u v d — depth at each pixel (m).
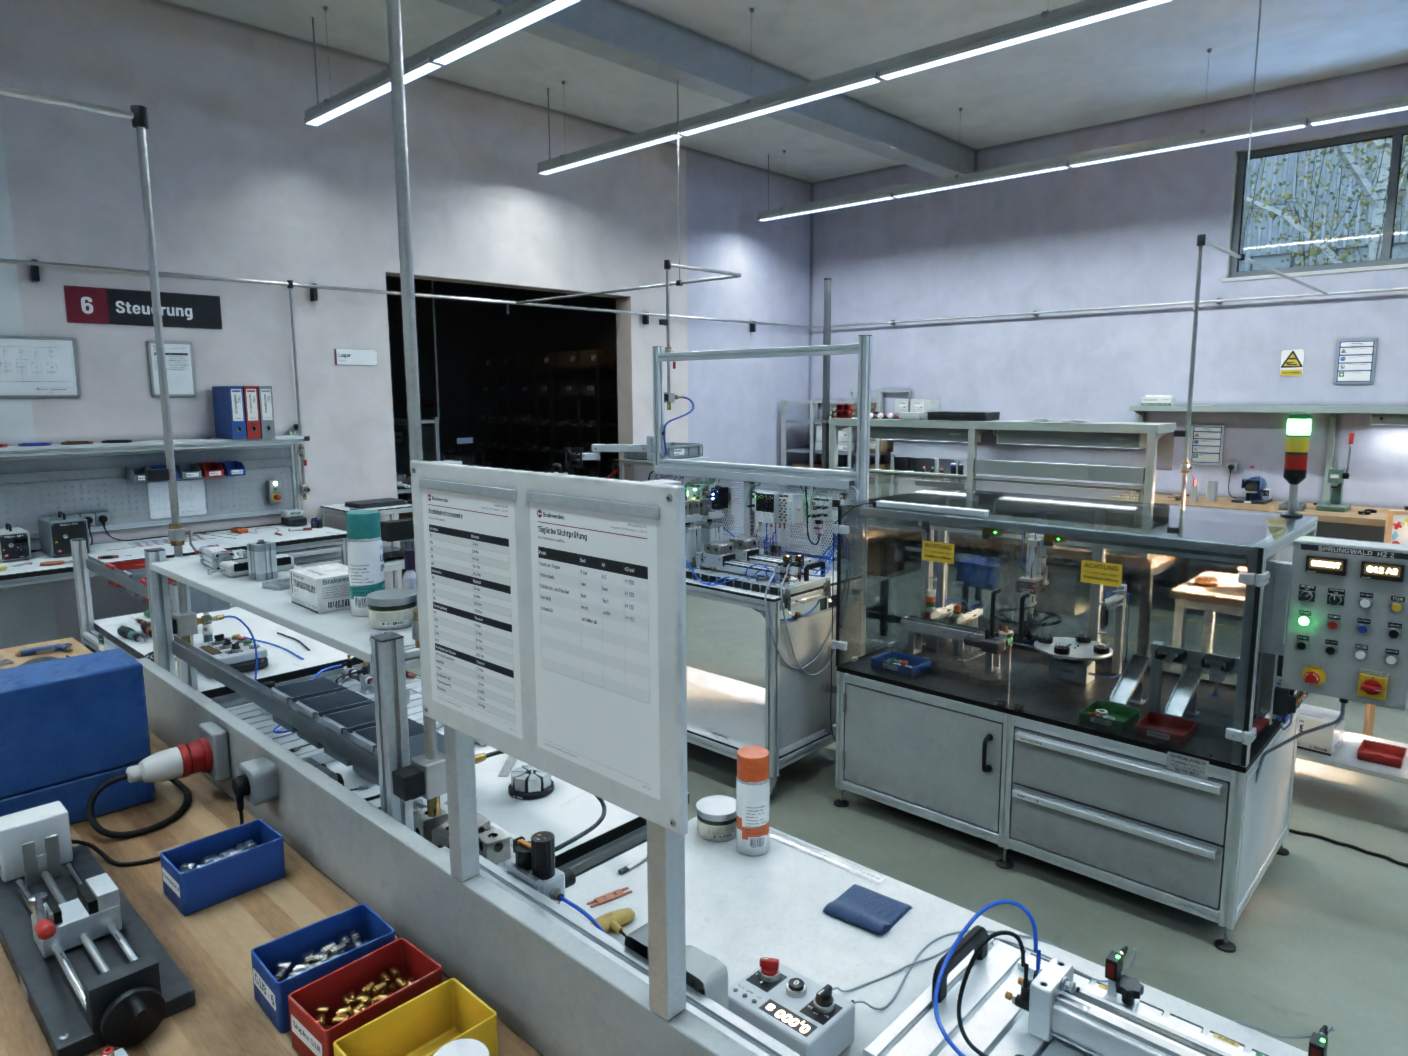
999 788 3.270
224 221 5.482
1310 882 3.179
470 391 13.770
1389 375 6.458
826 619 3.972
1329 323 6.669
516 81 6.487
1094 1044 1.151
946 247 8.695
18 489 4.833
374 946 1.268
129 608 5.299
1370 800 3.811
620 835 1.863
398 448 8.968
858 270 9.399
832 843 3.470
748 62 6.013
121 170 5.069
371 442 6.302
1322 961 2.740
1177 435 4.369
